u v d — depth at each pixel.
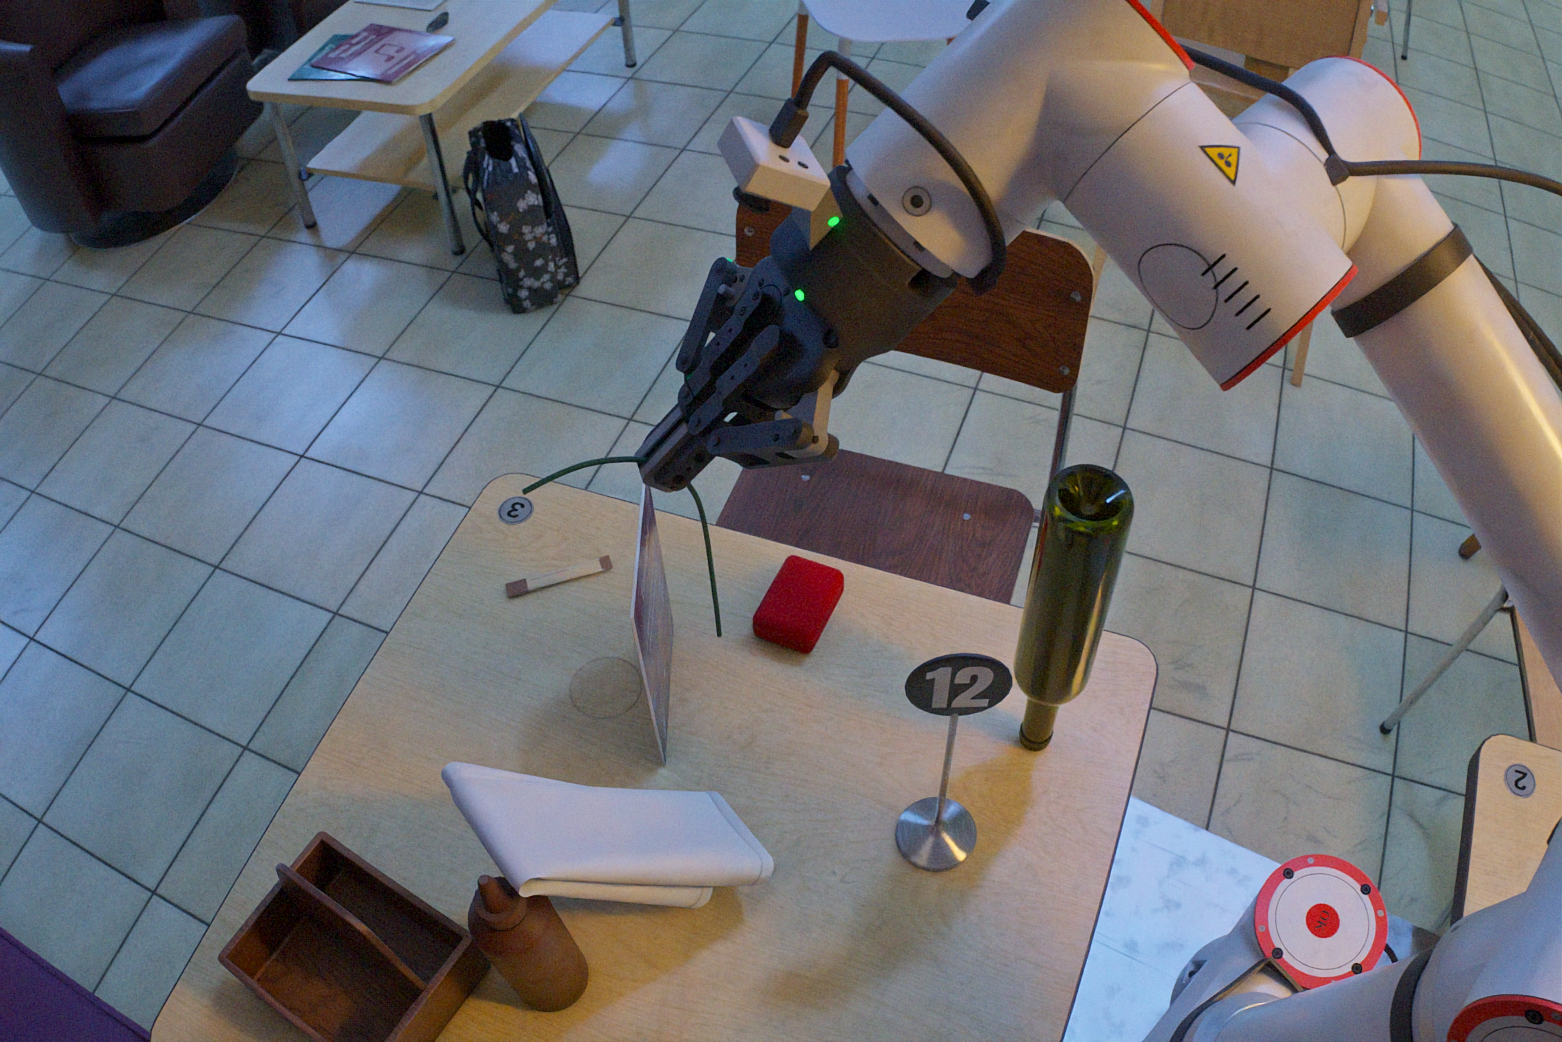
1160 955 1.060
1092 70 0.452
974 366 1.511
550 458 2.342
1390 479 2.188
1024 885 0.969
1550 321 2.473
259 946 0.931
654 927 0.967
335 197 2.994
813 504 1.632
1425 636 1.954
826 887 0.982
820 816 1.024
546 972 0.858
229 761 1.945
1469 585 2.014
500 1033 0.913
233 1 3.162
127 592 2.194
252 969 0.932
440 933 0.950
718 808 0.984
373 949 0.859
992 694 0.840
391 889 0.934
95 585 2.211
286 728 1.984
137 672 2.071
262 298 2.745
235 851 1.836
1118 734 1.052
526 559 1.219
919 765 1.048
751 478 1.665
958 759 1.049
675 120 3.095
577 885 0.838
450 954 0.950
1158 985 1.042
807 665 1.121
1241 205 0.444
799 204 0.489
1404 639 1.954
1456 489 0.527
